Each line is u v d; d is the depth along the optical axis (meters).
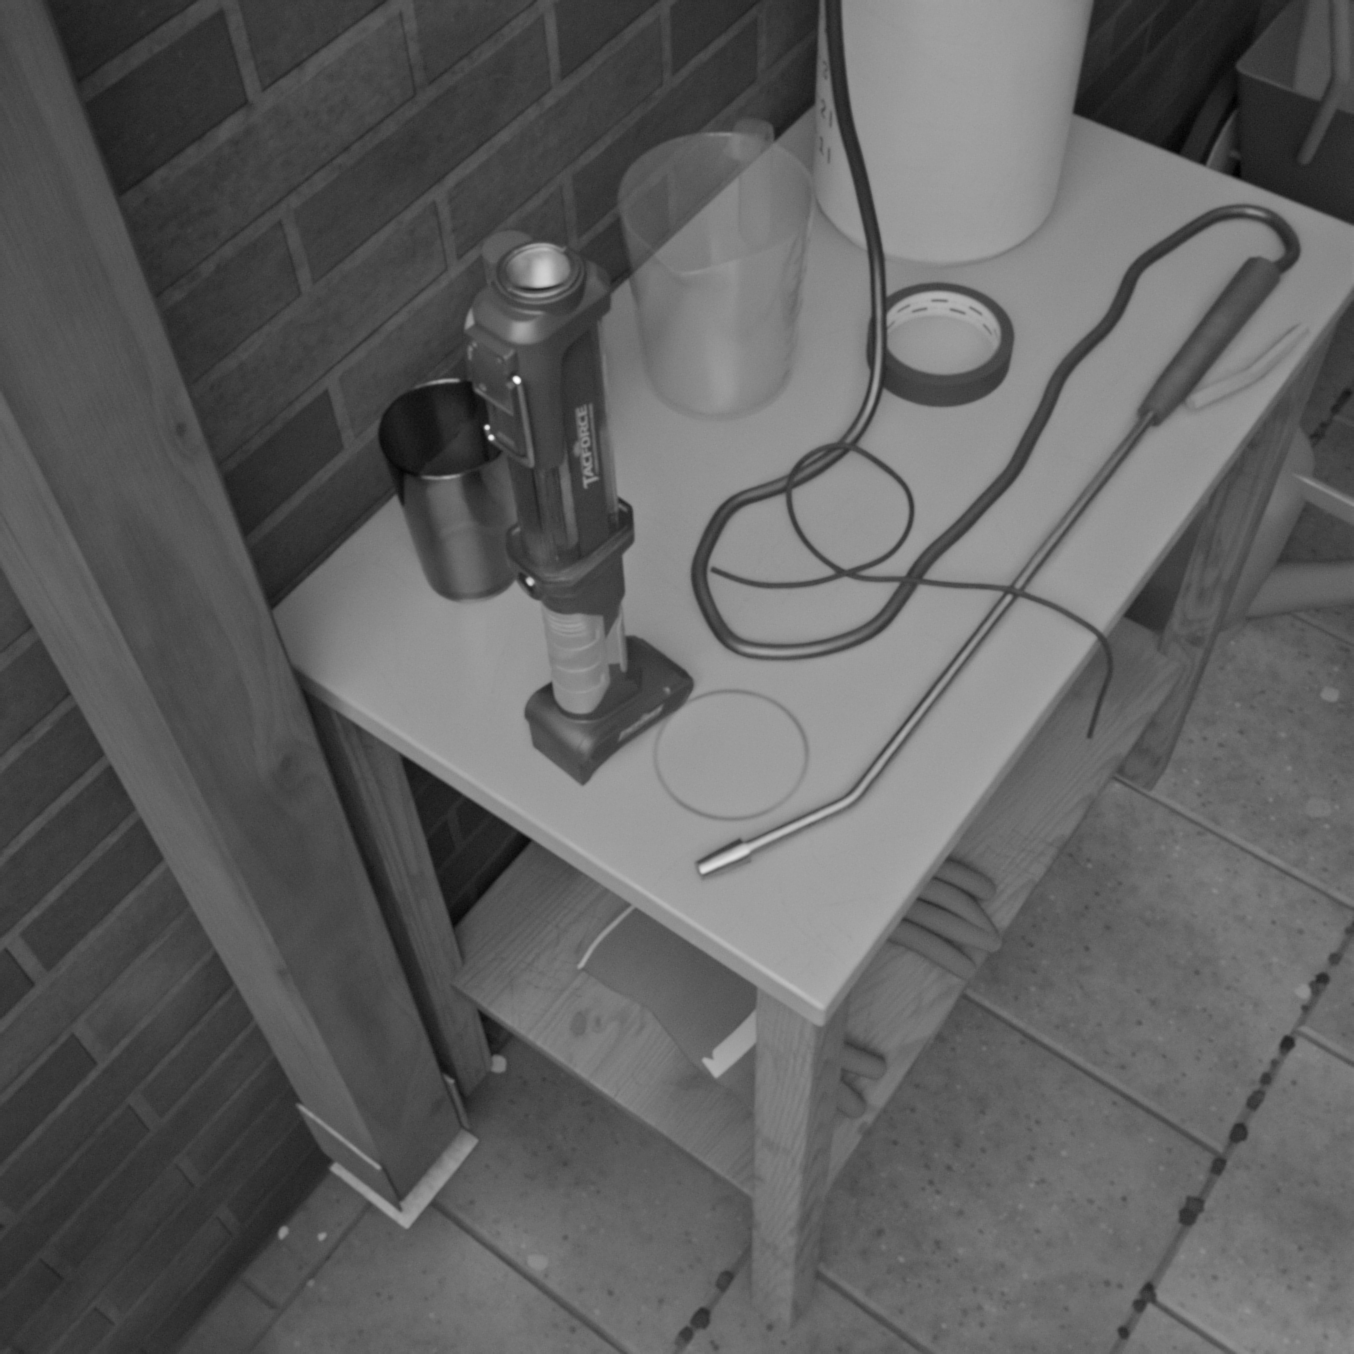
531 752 0.981
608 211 1.166
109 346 0.718
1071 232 1.222
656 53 1.121
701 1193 1.536
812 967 0.898
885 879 0.927
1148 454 1.099
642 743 0.982
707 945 0.921
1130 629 1.614
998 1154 1.549
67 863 1.018
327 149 0.906
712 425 1.124
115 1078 1.180
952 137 1.105
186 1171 1.333
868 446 1.109
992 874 1.468
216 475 0.815
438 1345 1.467
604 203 1.156
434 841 1.414
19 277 0.662
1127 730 1.549
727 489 1.092
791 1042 0.974
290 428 0.994
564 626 0.870
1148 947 1.663
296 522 1.043
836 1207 1.525
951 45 1.051
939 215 1.157
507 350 0.701
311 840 1.058
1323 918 1.676
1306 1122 1.559
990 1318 1.467
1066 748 1.540
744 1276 1.493
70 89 0.639
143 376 0.743
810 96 1.327
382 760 1.149
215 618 0.869
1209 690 1.834
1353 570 1.722
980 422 1.119
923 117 1.097
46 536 0.762
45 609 0.848
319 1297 1.493
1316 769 1.774
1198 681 1.639
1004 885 1.462
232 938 1.130
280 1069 1.382
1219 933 1.669
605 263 1.195
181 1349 1.470
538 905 1.463
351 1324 1.479
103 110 0.772
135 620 0.818
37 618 0.870
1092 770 1.526
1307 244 1.208
